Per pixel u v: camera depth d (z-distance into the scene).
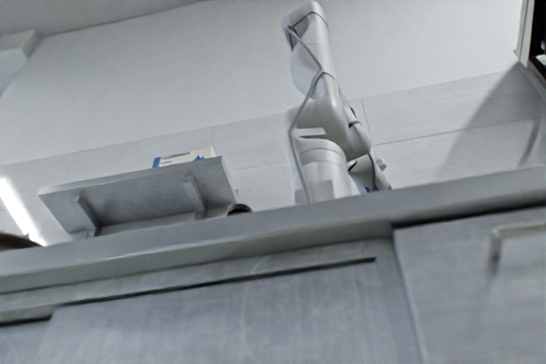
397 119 1.767
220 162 1.491
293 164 0.758
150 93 2.302
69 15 3.003
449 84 1.852
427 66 1.978
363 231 0.535
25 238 0.731
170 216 1.650
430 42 2.104
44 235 1.717
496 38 2.018
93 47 2.840
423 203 0.519
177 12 2.954
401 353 0.443
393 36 2.207
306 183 0.701
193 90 2.237
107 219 1.652
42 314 0.588
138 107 2.231
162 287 0.556
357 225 0.528
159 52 2.604
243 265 0.553
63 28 3.075
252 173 1.721
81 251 0.578
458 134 1.641
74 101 2.406
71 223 1.662
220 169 1.509
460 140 1.618
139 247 0.562
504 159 1.515
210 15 2.816
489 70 1.870
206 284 0.553
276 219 0.548
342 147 1.086
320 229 0.532
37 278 0.582
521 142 1.552
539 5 1.669
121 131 2.114
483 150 1.562
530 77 1.780
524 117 1.633
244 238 0.540
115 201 1.594
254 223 0.551
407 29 2.225
